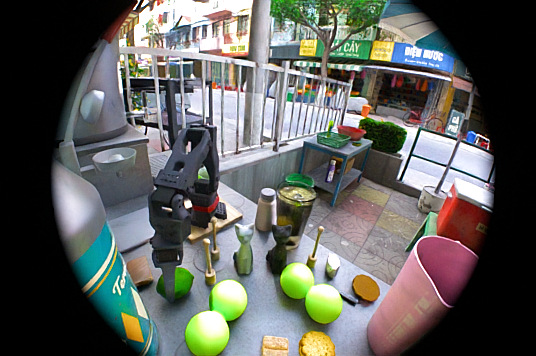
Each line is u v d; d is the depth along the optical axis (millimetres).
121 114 529
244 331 289
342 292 361
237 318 306
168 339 258
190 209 511
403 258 1421
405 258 1422
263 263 417
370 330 285
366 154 2435
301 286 322
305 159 2284
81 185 136
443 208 1126
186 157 324
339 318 320
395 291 245
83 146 439
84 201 129
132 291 187
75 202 120
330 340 276
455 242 244
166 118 1916
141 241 413
